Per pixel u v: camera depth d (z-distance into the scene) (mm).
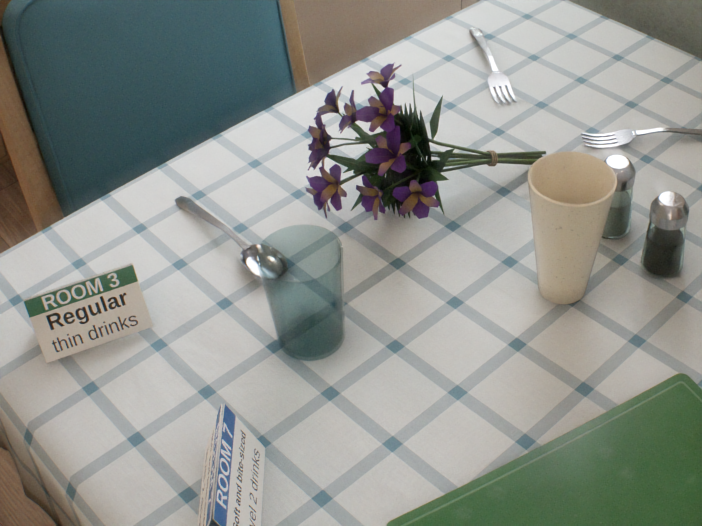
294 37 1394
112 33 1135
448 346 859
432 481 746
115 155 1192
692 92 1185
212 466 694
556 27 1304
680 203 890
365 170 945
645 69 1225
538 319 887
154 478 737
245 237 967
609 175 849
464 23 1309
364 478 747
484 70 1216
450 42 1269
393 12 1778
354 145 1091
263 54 1325
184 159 1067
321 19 1951
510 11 1337
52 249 945
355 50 1916
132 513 709
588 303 903
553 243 846
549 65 1228
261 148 1084
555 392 819
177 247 953
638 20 1561
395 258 948
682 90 1188
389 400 810
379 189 997
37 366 822
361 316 886
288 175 1047
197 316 880
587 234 837
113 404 794
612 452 762
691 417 789
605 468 750
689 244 968
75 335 833
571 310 896
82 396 799
